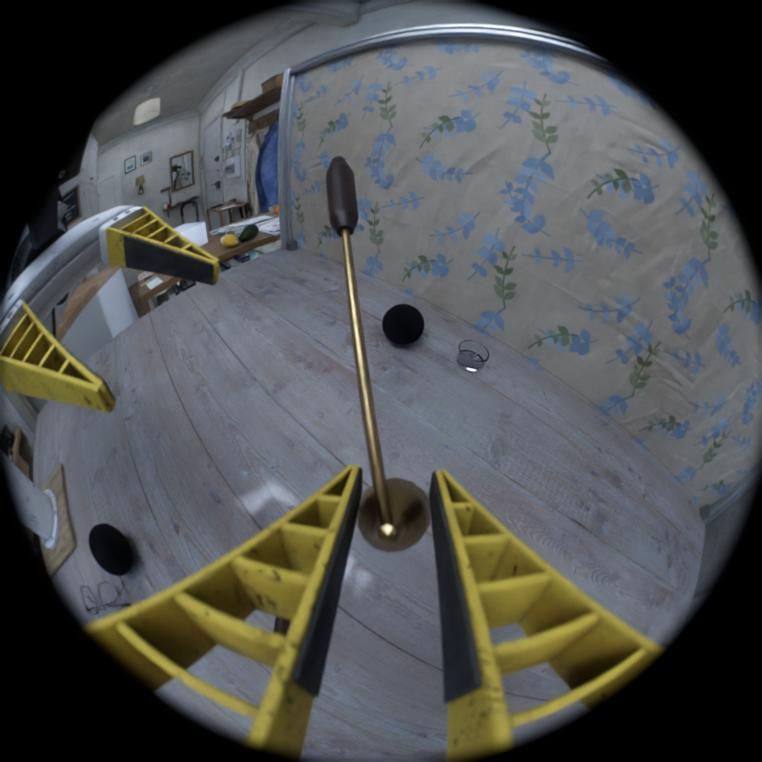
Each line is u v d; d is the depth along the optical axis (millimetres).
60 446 205
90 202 715
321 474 300
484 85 193
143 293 628
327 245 667
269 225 1031
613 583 181
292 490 282
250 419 339
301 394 377
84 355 550
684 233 130
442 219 428
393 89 277
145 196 1979
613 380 352
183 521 225
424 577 226
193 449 293
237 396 362
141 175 1594
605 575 194
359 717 89
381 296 576
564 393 425
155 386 353
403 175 413
